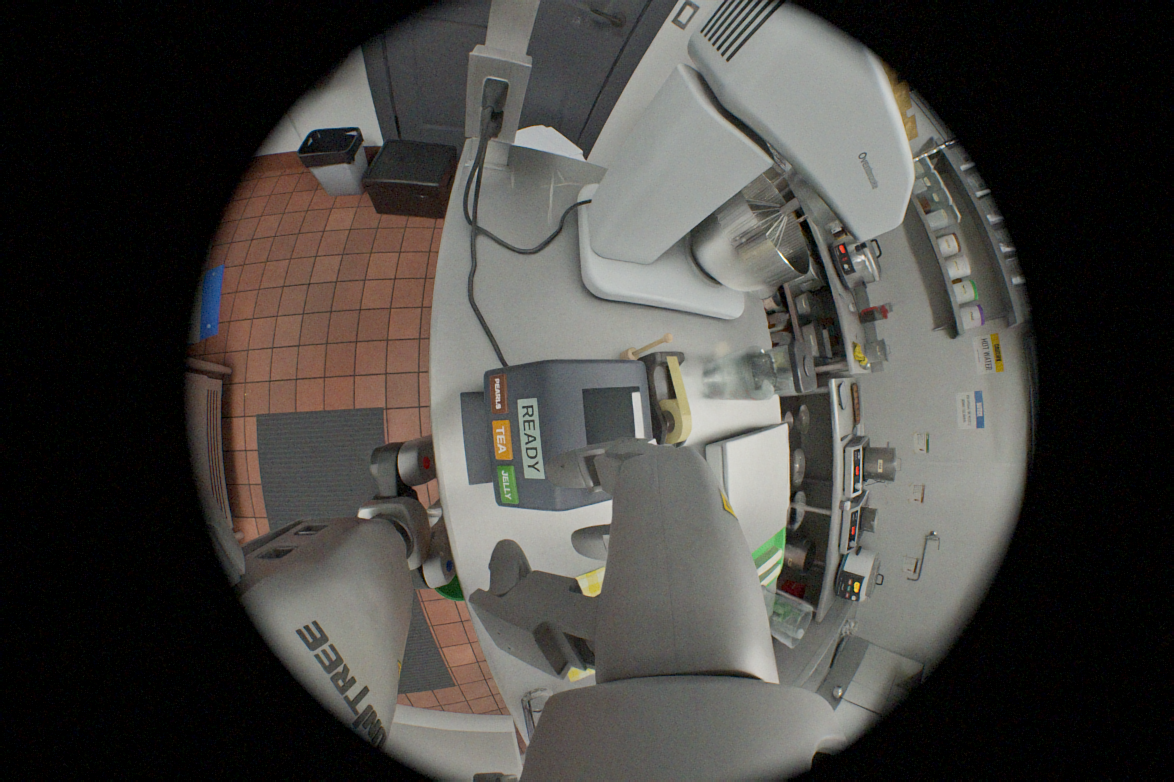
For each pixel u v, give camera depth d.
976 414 0.750
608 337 0.374
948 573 0.741
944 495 0.896
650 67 0.657
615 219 0.269
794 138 0.129
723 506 0.056
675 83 0.138
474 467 0.236
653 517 0.058
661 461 0.084
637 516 0.060
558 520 0.310
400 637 0.156
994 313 0.607
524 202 0.332
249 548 0.080
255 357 0.557
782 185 1.341
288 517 0.570
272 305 0.602
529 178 0.338
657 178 0.201
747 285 0.363
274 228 0.572
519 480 0.209
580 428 0.215
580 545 0.151
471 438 0.238
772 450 0.451
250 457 0.512
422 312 0.973
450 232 0.278
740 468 0.397
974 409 0.763
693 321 0.462
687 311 0.458
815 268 1.368
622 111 0.897
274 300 0.606
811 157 0.143
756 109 0.112
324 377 0.738
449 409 0.267
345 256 0.788
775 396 0.580
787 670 0.858
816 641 0.976
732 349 0.510
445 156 0.817
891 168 0.123
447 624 0.828
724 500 0.060
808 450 1.949
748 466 0.408
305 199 0.647
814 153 0.138
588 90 0.770
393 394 0.890
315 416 0.701
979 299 0.679
